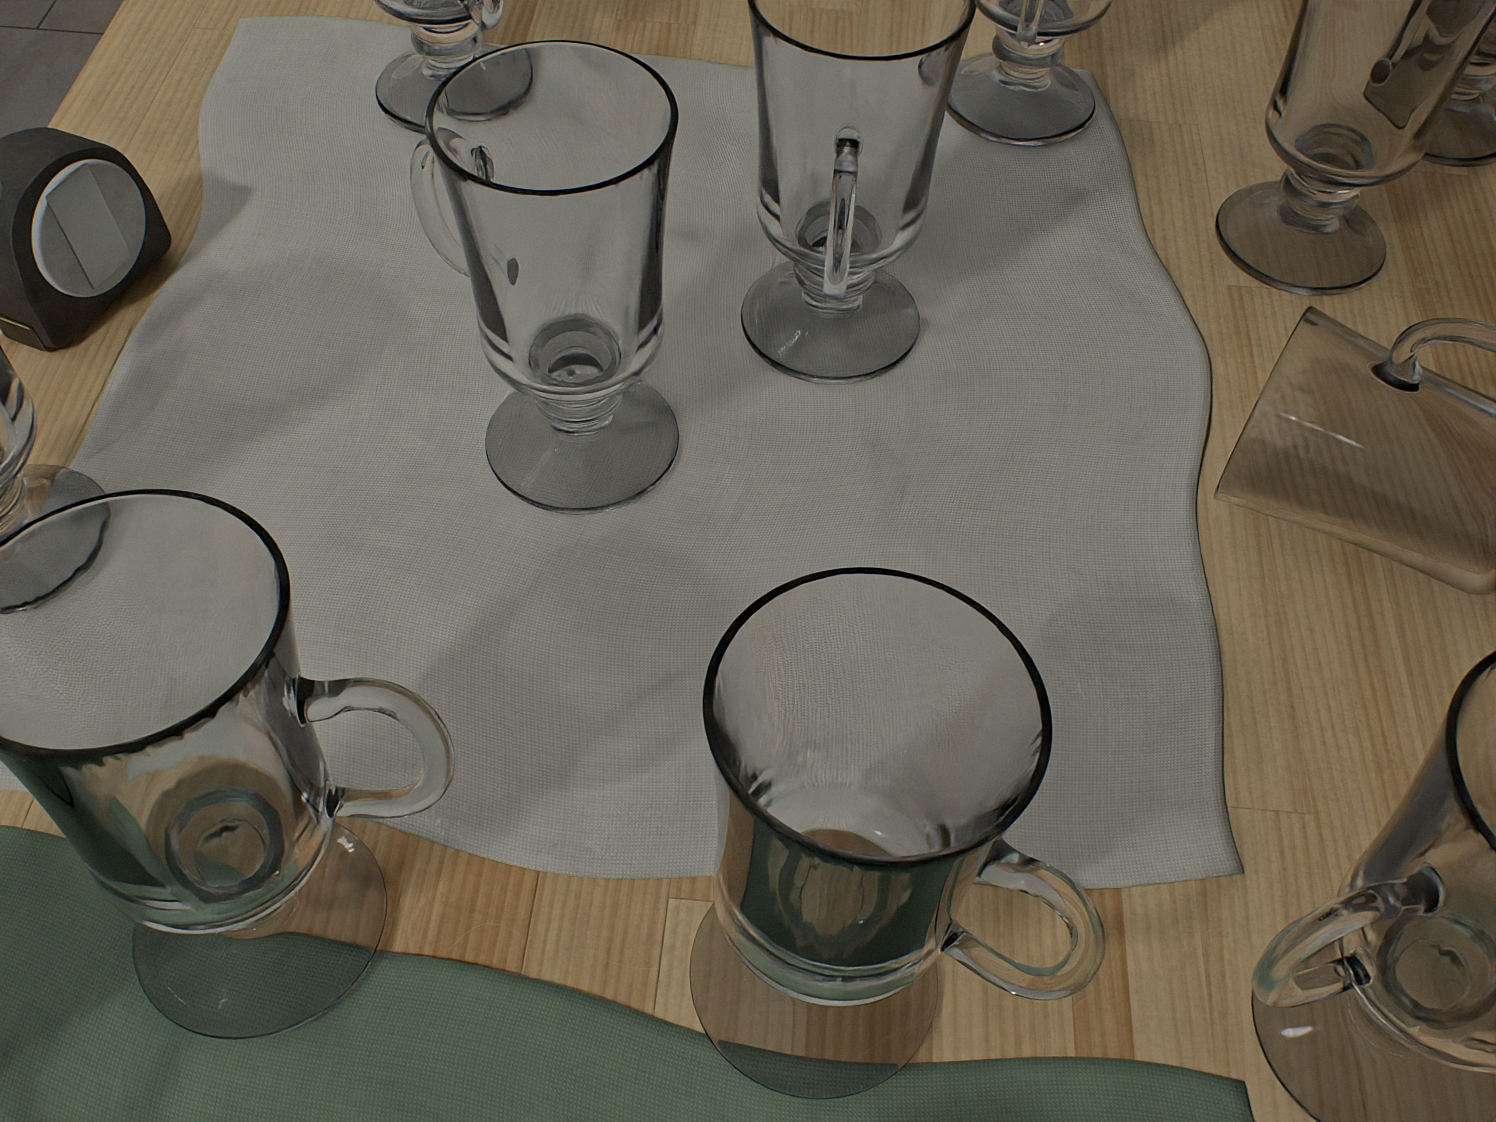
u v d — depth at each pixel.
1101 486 0.553
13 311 0.566
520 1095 0.411
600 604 0.514
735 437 0.564
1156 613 0.518
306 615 0.508
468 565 0.523
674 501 0.543
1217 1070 0.421
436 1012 0.424
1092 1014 0.430
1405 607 0.523
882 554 0.531
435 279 0.613
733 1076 0.415
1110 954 0.441
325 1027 0.420
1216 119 0.695
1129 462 0.561
